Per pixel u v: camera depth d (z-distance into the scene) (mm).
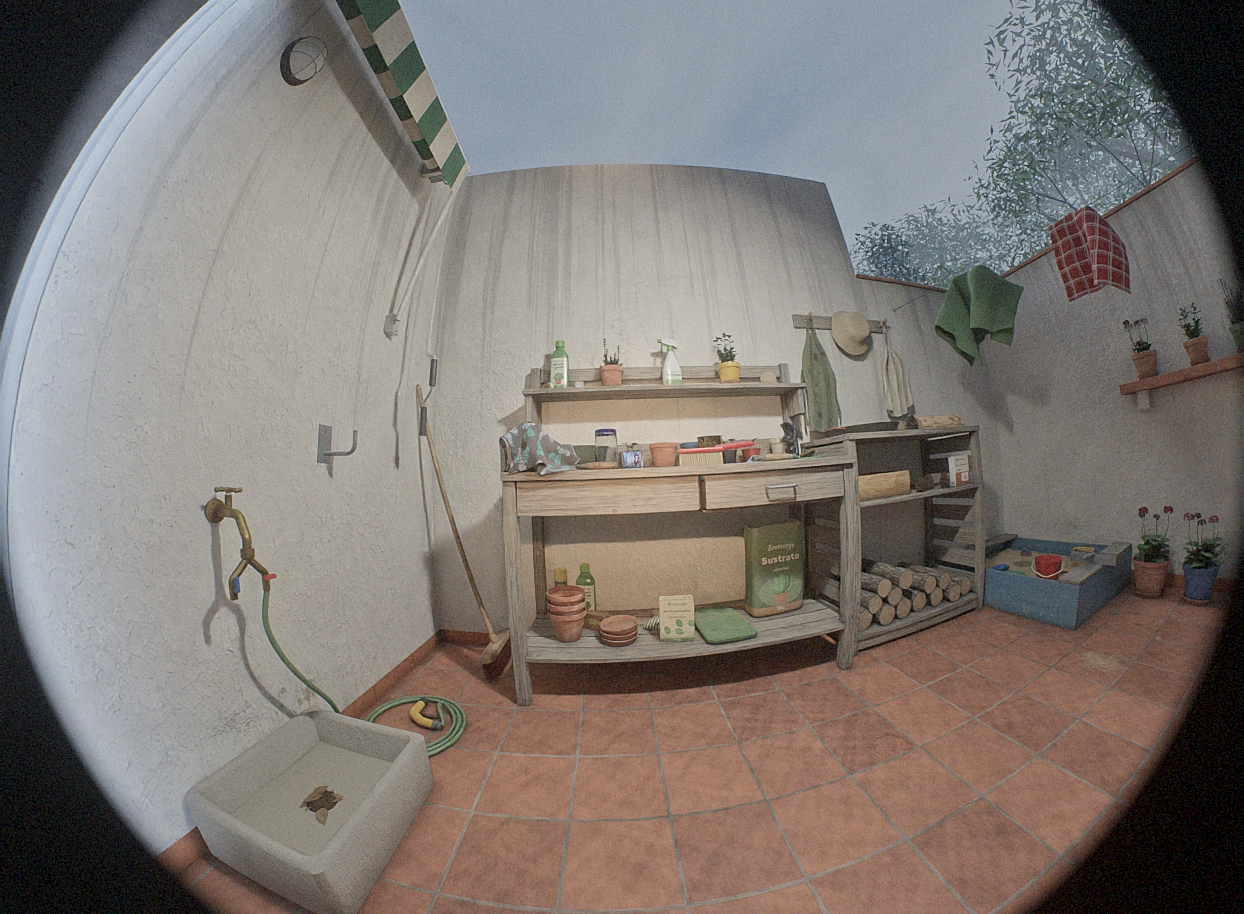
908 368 1796
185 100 276
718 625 1248
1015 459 1608
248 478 613
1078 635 657
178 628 352
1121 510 847
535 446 1151
